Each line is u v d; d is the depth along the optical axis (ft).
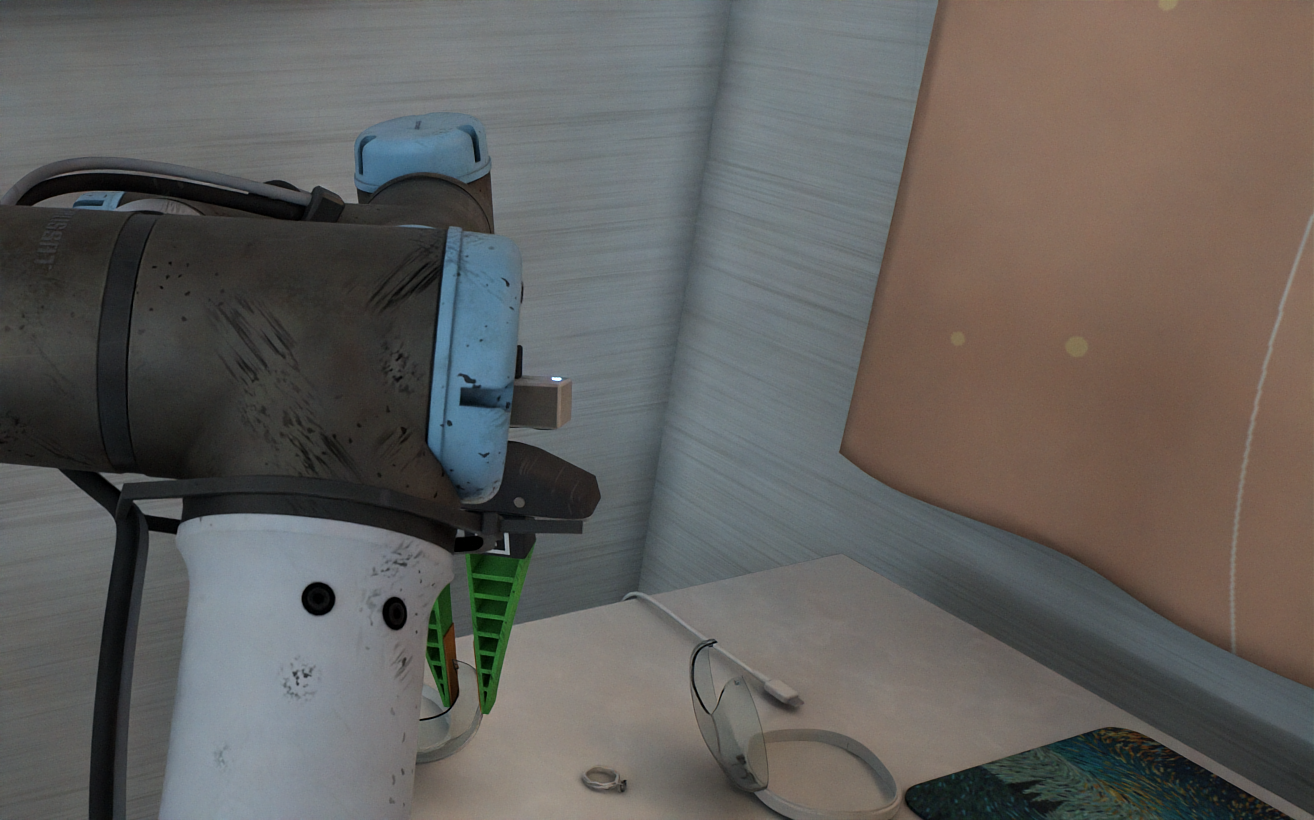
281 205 1.801
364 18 3.831
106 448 1.211
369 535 1.082
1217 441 2.866
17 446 1.232
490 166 2.064
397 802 1.088
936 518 3.849
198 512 1.145
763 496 4.464
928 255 3.441
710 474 4.683
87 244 1.187
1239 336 2.801
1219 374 2.853
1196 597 2.946
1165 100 2.915
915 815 2.576
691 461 4.763
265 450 1.108
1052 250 3.175
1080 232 3.118
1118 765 2.709
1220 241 2.838
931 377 3.485
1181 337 2.946
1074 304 3.164
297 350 1.122
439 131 2.020
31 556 4.097
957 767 2.715
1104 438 3.159
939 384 3.468
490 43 4.012
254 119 3.824
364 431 1.100
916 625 3.224
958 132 3.311
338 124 3.928
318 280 1.135
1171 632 3.272
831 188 4.020
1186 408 2.940
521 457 2.244
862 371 3.747
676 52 4.272
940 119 3.369
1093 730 2.819
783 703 2.920
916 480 3.580
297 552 1.087
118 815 1.256
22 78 3.536
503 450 1.134
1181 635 3.251
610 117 4.273
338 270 1.138
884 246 3.876
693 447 4.742
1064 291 3.175
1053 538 3.316
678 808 2.591
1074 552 3.271
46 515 4.062
